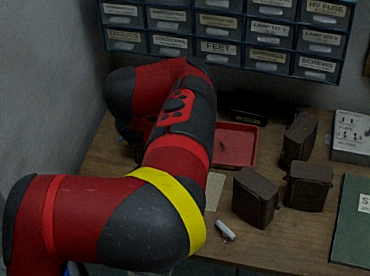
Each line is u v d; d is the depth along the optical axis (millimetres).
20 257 598
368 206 1303
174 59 929
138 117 970
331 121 1515
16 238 591
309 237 1281
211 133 744
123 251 563
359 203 1311
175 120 718
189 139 689
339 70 1234
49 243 580
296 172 1242
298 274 1221
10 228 590
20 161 1168
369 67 1352
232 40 1240
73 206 574
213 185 1394
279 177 1400
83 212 571
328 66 1217
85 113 1506
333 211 1323
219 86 1606
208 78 871
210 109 786
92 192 583
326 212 1323
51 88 1260
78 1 1307
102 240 564
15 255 601
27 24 1080
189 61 893
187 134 694
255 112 1544
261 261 1248
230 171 1421
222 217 1333
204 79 844
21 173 1183
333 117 1524
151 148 687
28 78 1136
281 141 1477
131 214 561
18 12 1032
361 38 1315
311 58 1214
